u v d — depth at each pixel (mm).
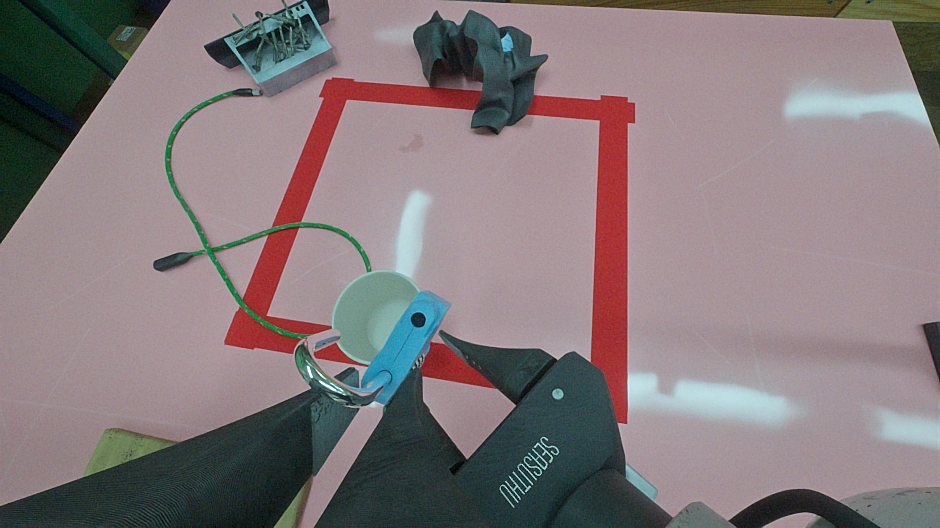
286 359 331
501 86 384
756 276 330
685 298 327
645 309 326
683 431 287
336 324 280
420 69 458
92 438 316
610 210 365
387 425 78
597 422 154
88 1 1348
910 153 366
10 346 354
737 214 354
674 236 350
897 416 281
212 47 453
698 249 343
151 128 451
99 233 397
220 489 62
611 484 134
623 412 295
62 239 398
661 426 290
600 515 123
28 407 330
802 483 269
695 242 346
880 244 333
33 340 355
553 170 388
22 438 320
